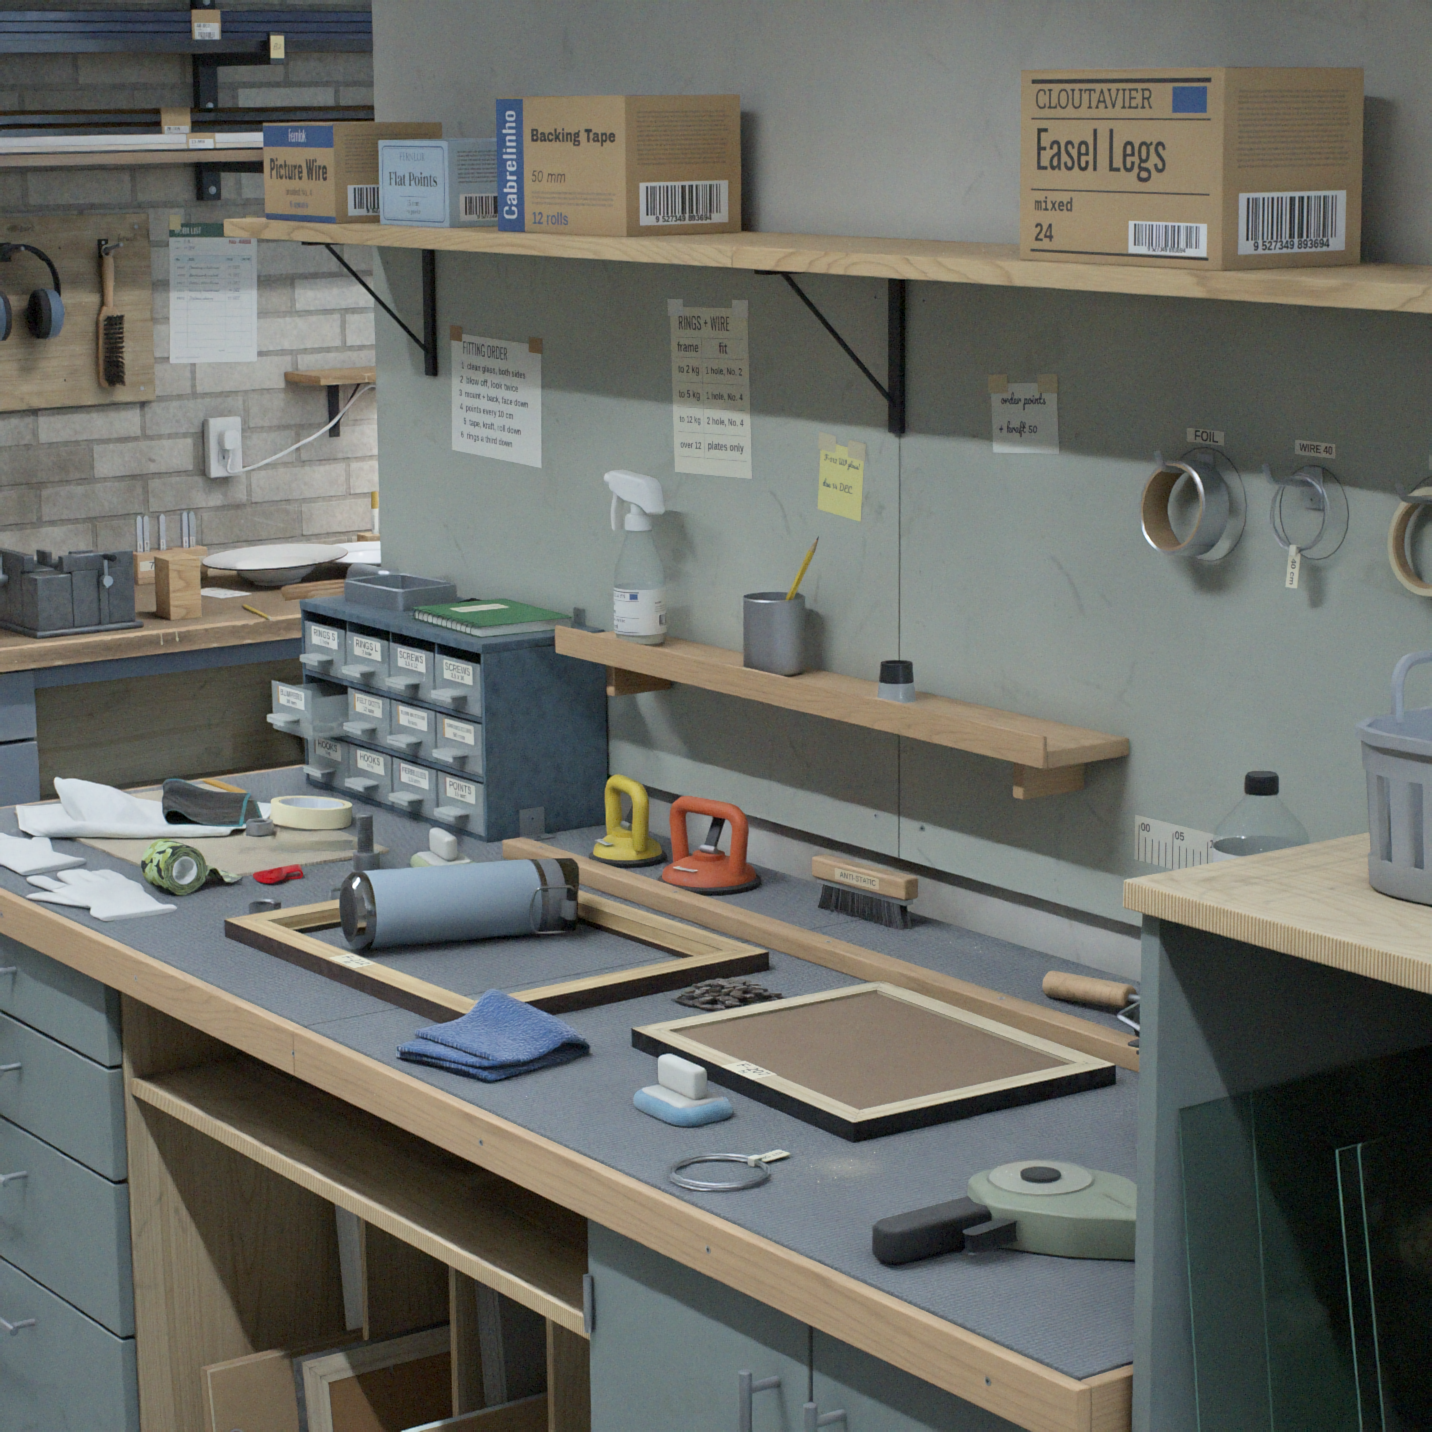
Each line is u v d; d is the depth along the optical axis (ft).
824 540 11.776
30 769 18.547
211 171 20.684
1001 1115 9.345
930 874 11.598
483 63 13.358
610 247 11.401
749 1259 8.368
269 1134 11.024
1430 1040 7.748
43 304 19.989
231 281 21.087
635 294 12.562
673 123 11.642
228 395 21.200
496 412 13.470
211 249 20.970
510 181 12.085
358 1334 12.032
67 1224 12.097
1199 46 10.043
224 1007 10.657
